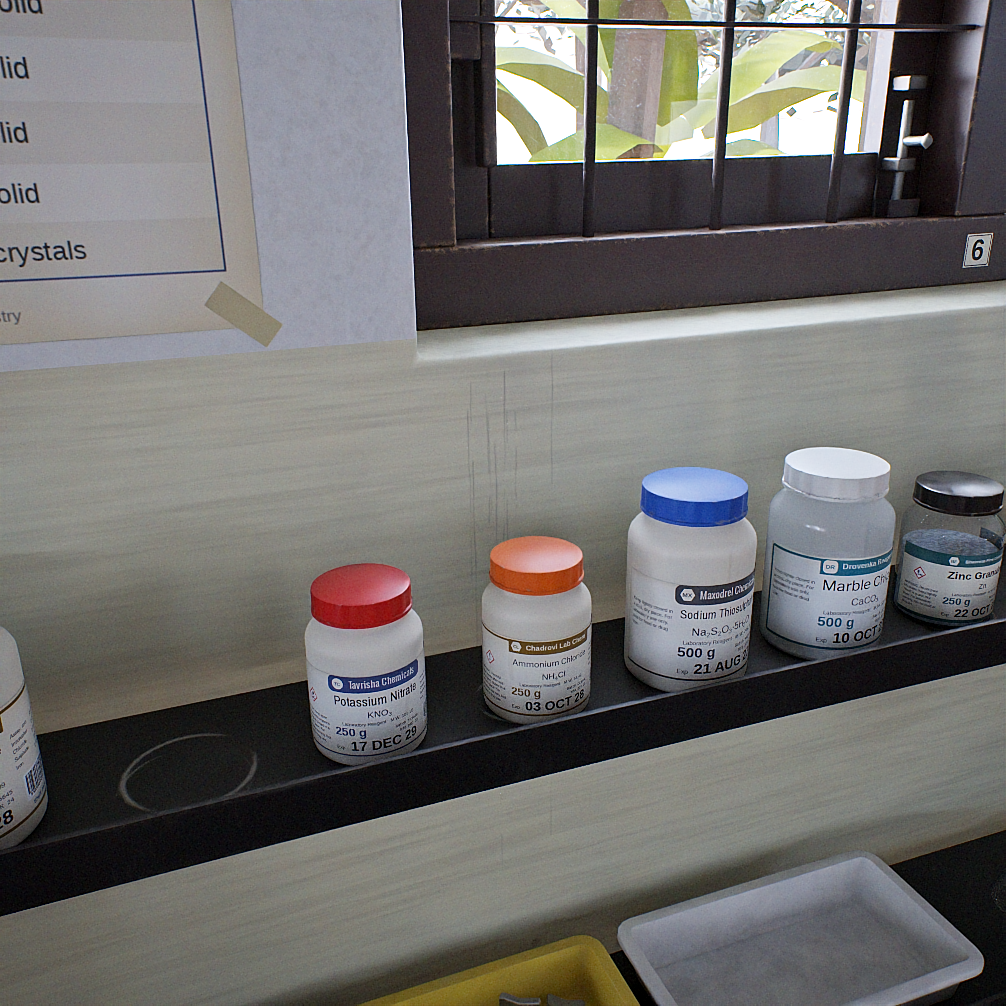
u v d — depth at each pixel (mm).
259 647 687
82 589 630
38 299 566
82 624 637
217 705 646
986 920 905
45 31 527
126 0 536
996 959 863
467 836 809
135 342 593
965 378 841
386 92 598
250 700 651
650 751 851
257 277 605
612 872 882
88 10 531
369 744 572
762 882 886
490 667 618
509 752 556
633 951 814
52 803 555
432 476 692
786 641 692
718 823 910
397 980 831
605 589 778
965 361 835
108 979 730
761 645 711
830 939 878
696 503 607
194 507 638
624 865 884
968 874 959
